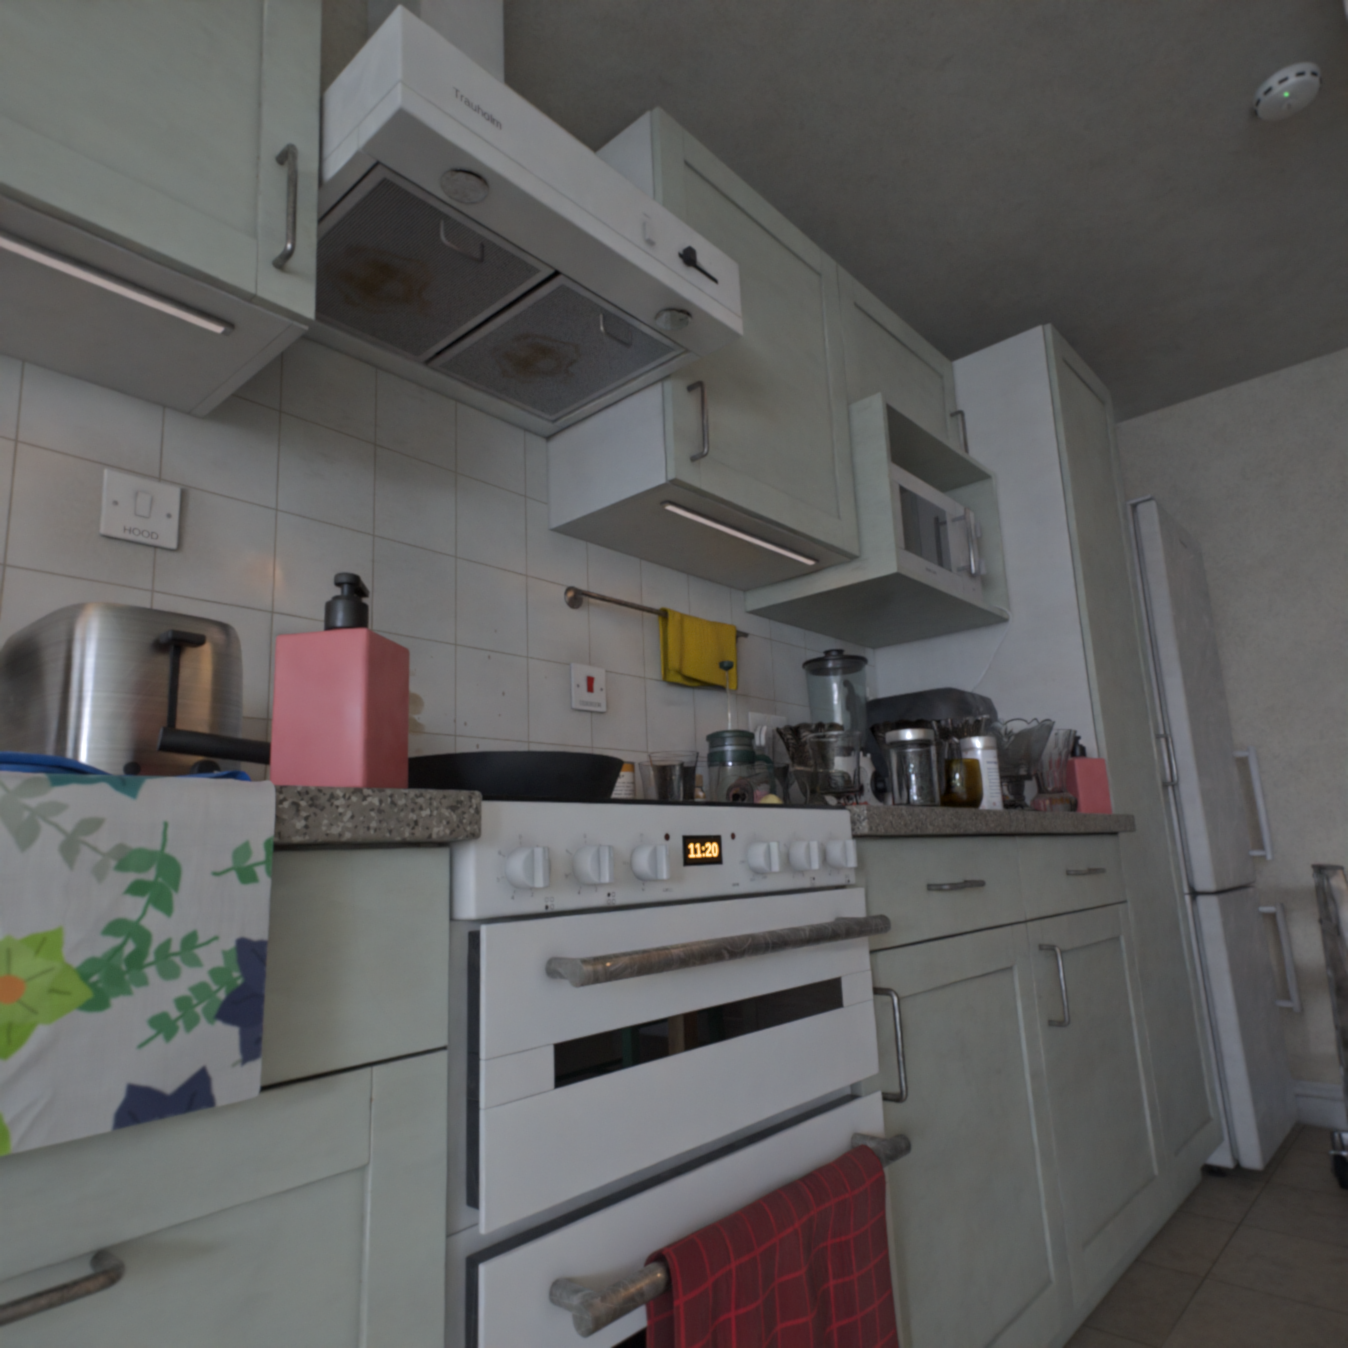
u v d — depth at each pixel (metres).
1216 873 2.413
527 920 0.753
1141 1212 1.783
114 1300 0.534
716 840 0.963
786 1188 0.861
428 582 1.455
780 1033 0.975
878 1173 0.947
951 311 2.601
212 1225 0.577
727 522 1.675
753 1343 0.758
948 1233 1.244
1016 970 1.539
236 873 0.569
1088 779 2.023
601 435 1.605
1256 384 3.064
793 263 1.906
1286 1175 2.340
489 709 1.506
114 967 0.513
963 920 1.418
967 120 1.932
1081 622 2.182
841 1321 0.866
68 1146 0.523
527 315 1.330
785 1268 0.812
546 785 0.861
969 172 2.078
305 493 1.320
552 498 1.677
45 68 0.863
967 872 1.457
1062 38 1.754
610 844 0.848
